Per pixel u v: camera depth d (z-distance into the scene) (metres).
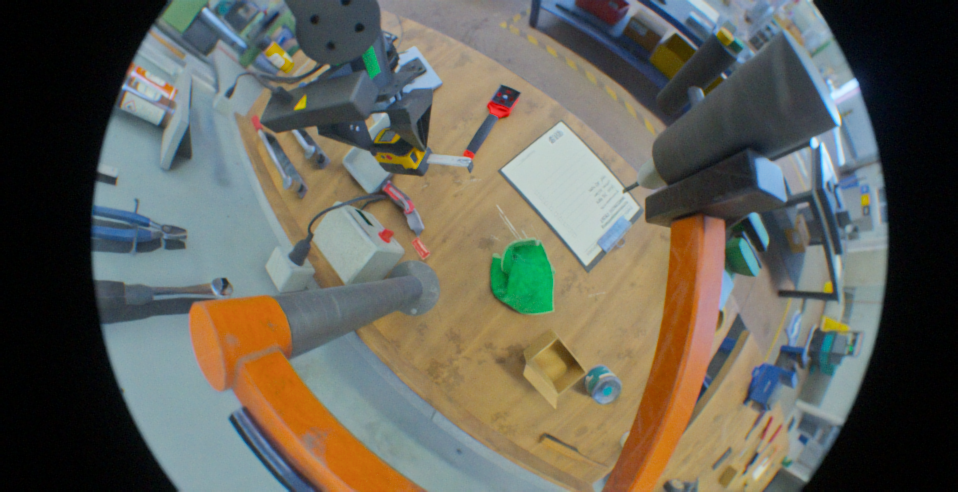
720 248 0.136
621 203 0.527
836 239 0.478
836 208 0.457
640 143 1.443
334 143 0.574
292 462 0.074
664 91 0.181
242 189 0.399
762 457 0.371
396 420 0.323
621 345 0.501
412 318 0.524
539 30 1.562
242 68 1.016
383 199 0.551
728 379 0.465
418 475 0.243
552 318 0.514
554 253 0.527
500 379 0.505
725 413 0.449
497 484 0.314
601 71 1.507
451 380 0.508
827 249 0.563
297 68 0.622
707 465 0.423
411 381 0.454
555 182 0.537
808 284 1.227
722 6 1.594
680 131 0.147
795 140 0.056
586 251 0.521
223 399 0.116
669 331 0.158
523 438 0.486
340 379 0.308
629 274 0.516
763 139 0.076
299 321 0.154
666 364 0.150
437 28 1.598
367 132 0.290
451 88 0.574
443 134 0.561
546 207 0.532
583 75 1.504
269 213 0.487
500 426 0.492
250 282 0.278
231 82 0.687
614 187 0.531
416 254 0.537
